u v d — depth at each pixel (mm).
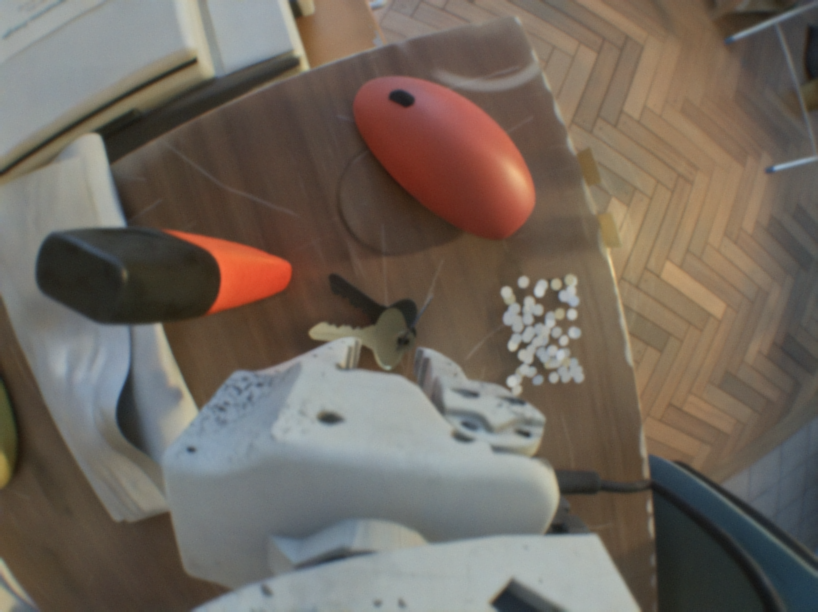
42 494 184
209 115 160
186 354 177
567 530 160
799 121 906
